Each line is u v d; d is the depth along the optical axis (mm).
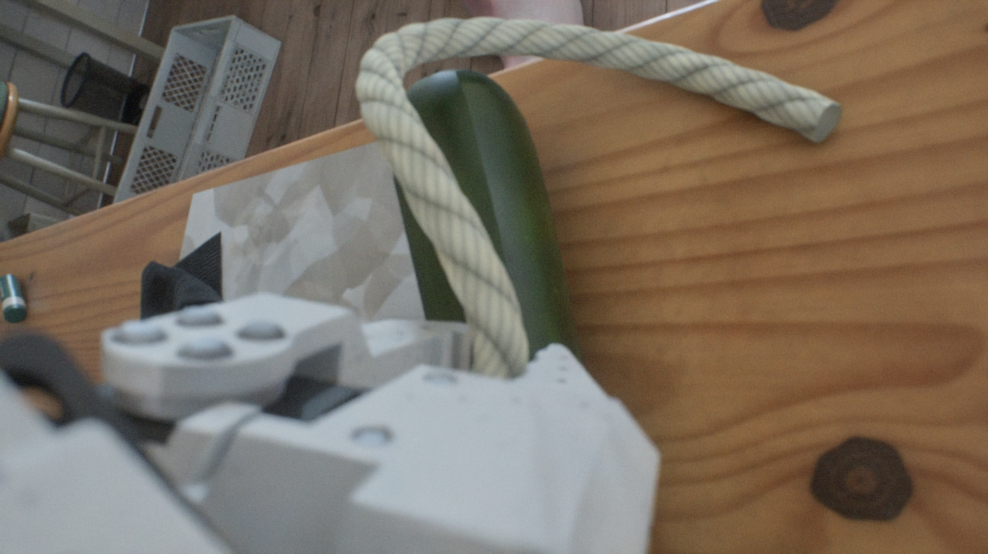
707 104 221
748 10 221
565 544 58
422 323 159
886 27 193
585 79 255
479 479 67
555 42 227
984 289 164
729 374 196
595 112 249
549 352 148
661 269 217
